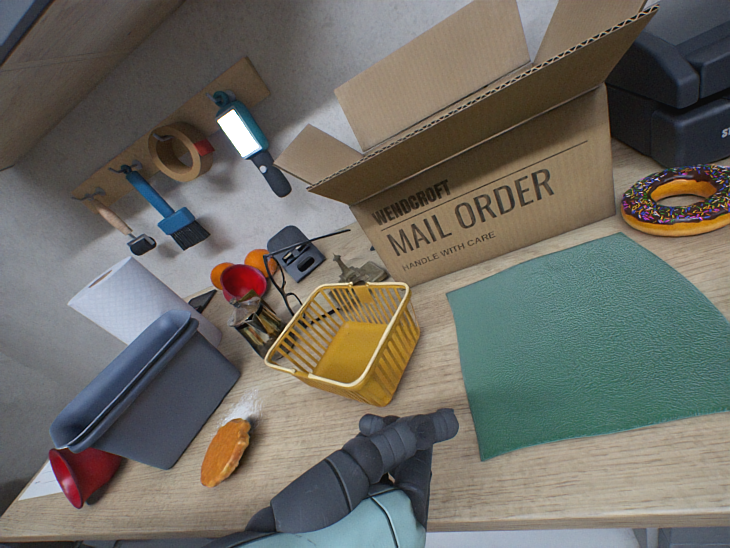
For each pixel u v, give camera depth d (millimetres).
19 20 354
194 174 666
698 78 333
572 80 282
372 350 435
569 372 292
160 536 412
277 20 557
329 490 127
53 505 546
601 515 218
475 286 427
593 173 370
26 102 530
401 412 349
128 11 468
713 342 255
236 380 542
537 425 273
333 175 303
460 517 255
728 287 281
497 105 276
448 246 445
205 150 653
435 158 355
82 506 473
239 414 479
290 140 688
